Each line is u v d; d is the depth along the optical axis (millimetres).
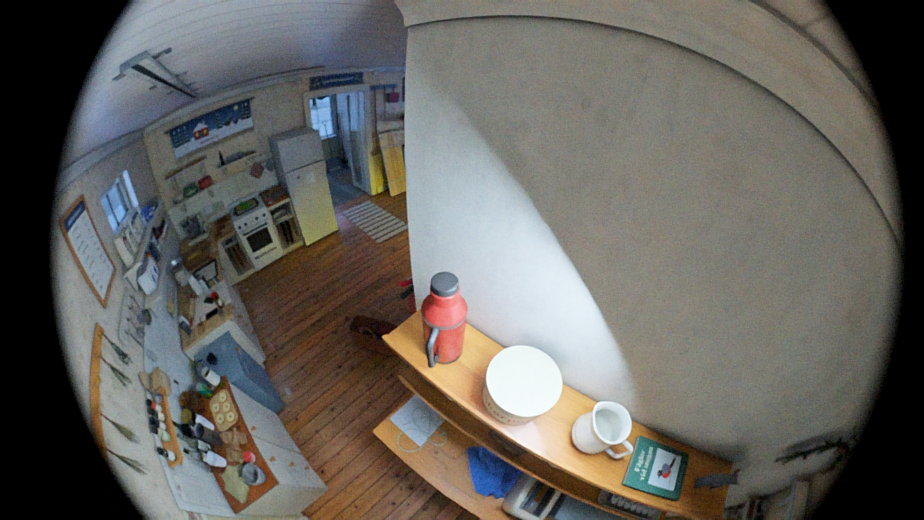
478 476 848
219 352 1144
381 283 2887
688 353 341
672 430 429
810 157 104
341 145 5543
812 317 143
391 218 4005
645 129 257
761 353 232
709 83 172
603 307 425
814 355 136
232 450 599
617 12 185
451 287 475
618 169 306
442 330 510
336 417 1608
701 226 260
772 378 216
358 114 3706
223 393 828
